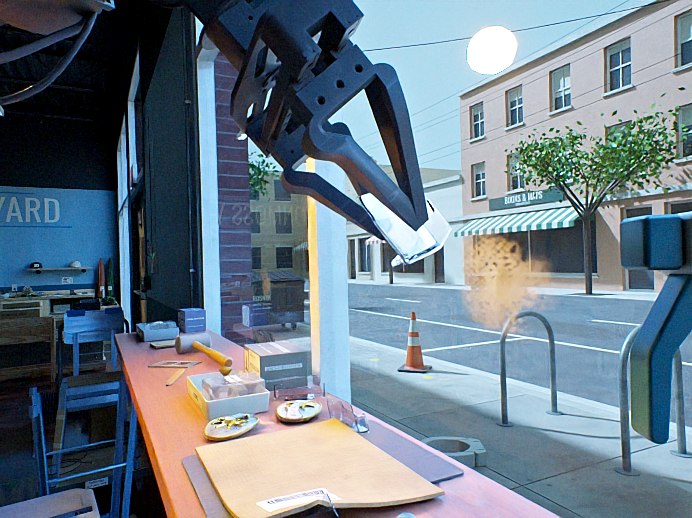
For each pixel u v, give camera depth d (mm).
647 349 184
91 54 6750
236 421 775
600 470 3102
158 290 3718
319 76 222
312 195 316
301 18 198
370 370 6012
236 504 519
